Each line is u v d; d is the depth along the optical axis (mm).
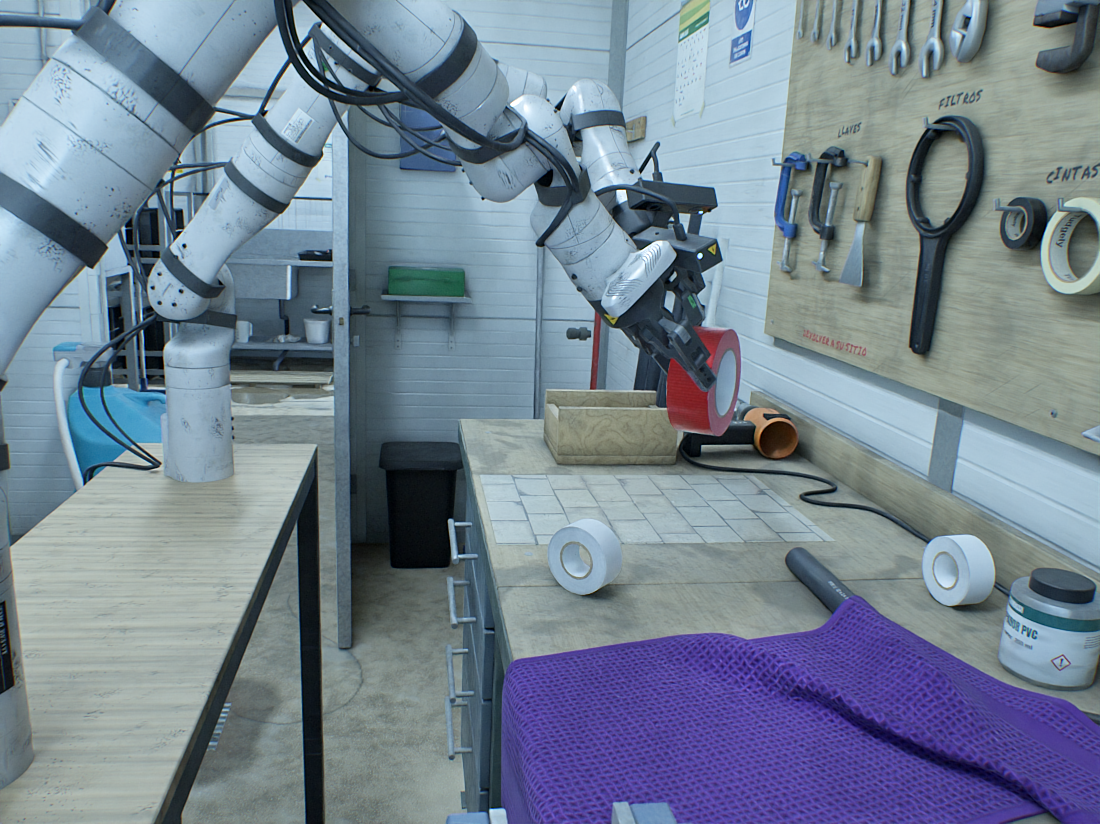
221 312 1289
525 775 708
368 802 2022
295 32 586
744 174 2059
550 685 821
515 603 998
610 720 768
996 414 1127
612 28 3239
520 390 3522
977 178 1147
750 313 2017
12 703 619
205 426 1297
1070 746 755
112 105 530
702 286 1128
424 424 3500
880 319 1412
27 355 3222
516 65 3224
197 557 1039
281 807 1989
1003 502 1144
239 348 7052
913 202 1292
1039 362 1048
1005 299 1110
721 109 2215
